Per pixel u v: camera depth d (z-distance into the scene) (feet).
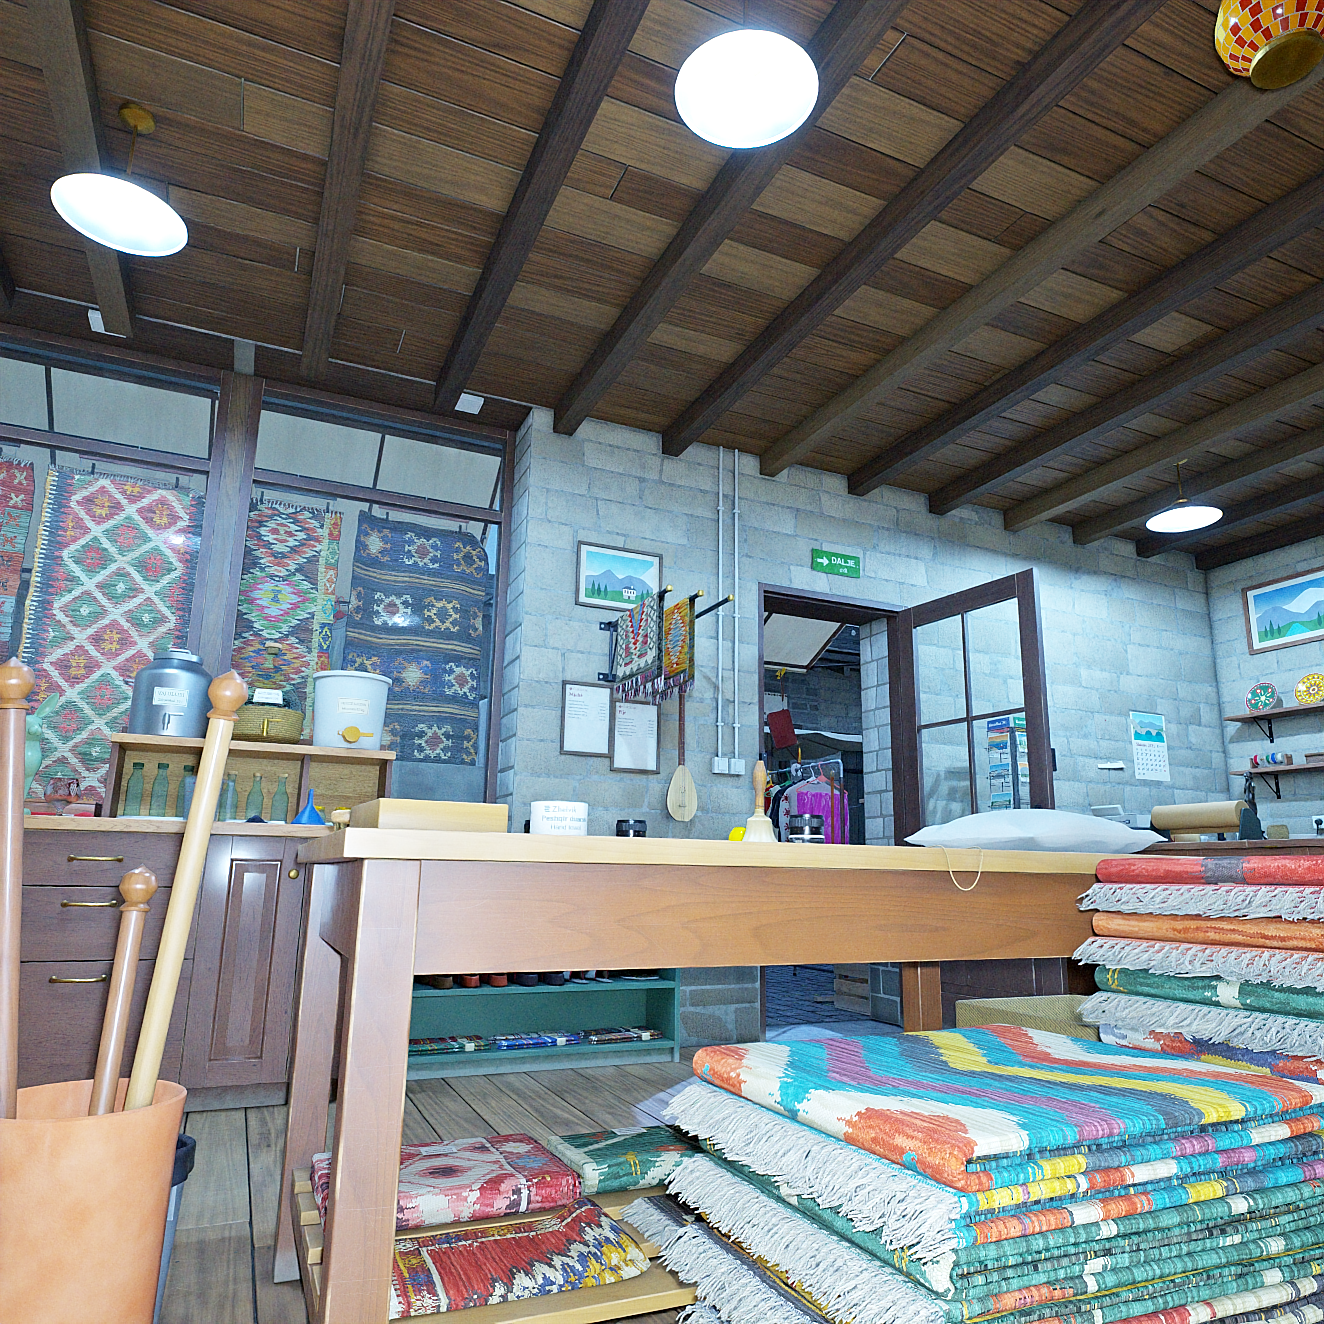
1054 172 9.523
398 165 9.563
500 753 13.972
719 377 13.449
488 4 7.783
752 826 5.475
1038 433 15.046
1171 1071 3.212
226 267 11.223
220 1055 9.459
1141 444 15.364
